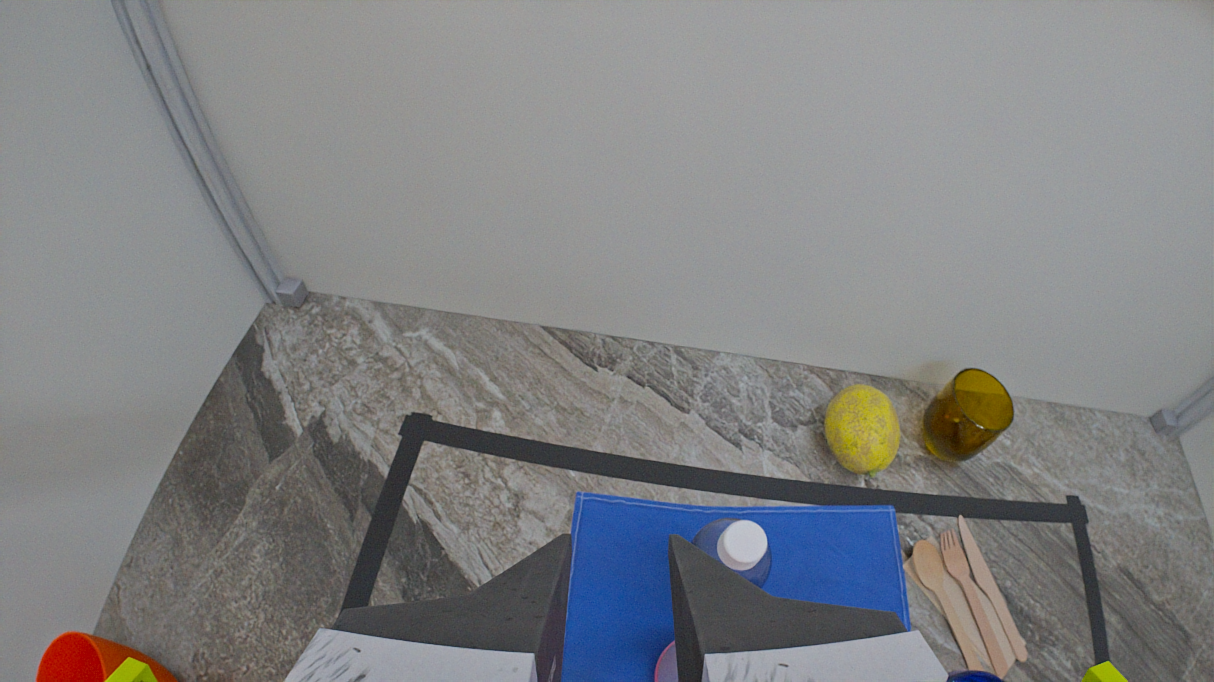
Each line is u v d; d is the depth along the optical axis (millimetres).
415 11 319
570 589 415
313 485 452
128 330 378
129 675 58
